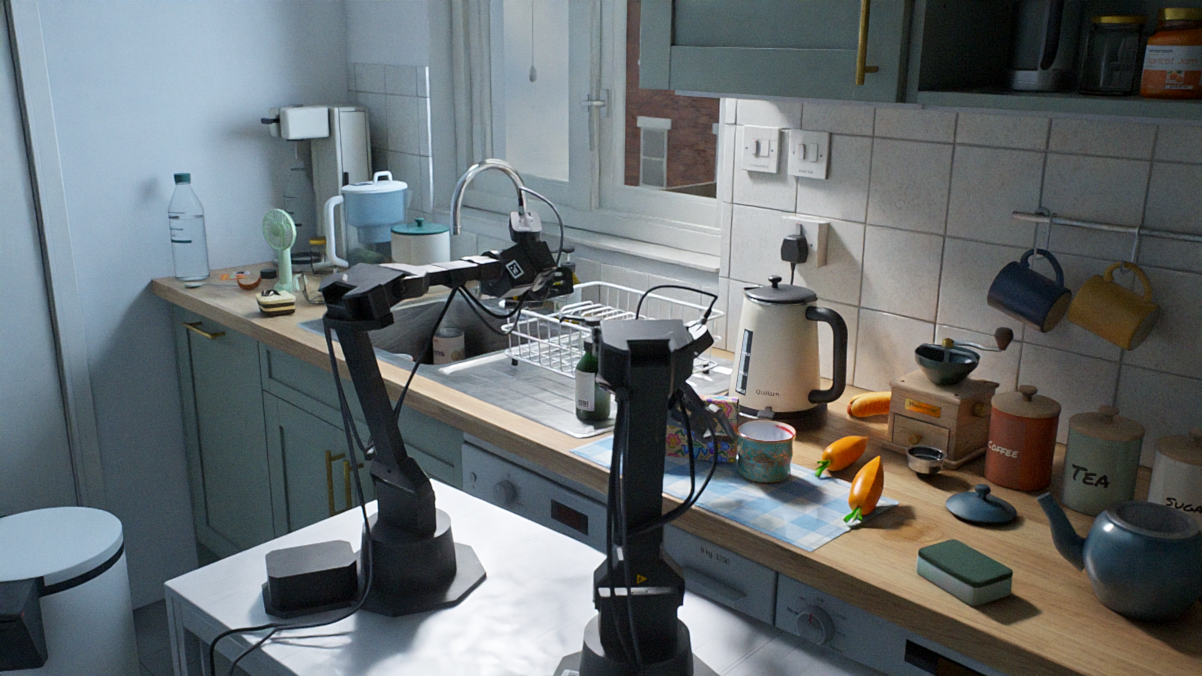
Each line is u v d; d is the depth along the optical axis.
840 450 1.589
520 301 1.545
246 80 2.847
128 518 2.875
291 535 1.628
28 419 2.647
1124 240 1.584
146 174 2.718
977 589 1.224
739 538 1.425
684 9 1.726
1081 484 1.462
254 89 2.867
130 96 2.652
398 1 2.806
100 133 2.622
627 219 2.450
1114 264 1.535
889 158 1.838
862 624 1.385
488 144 2.829
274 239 2.624
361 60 2.987
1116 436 1.424
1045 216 1.622
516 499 1.822
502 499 1.814
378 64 2.918
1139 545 1.177
